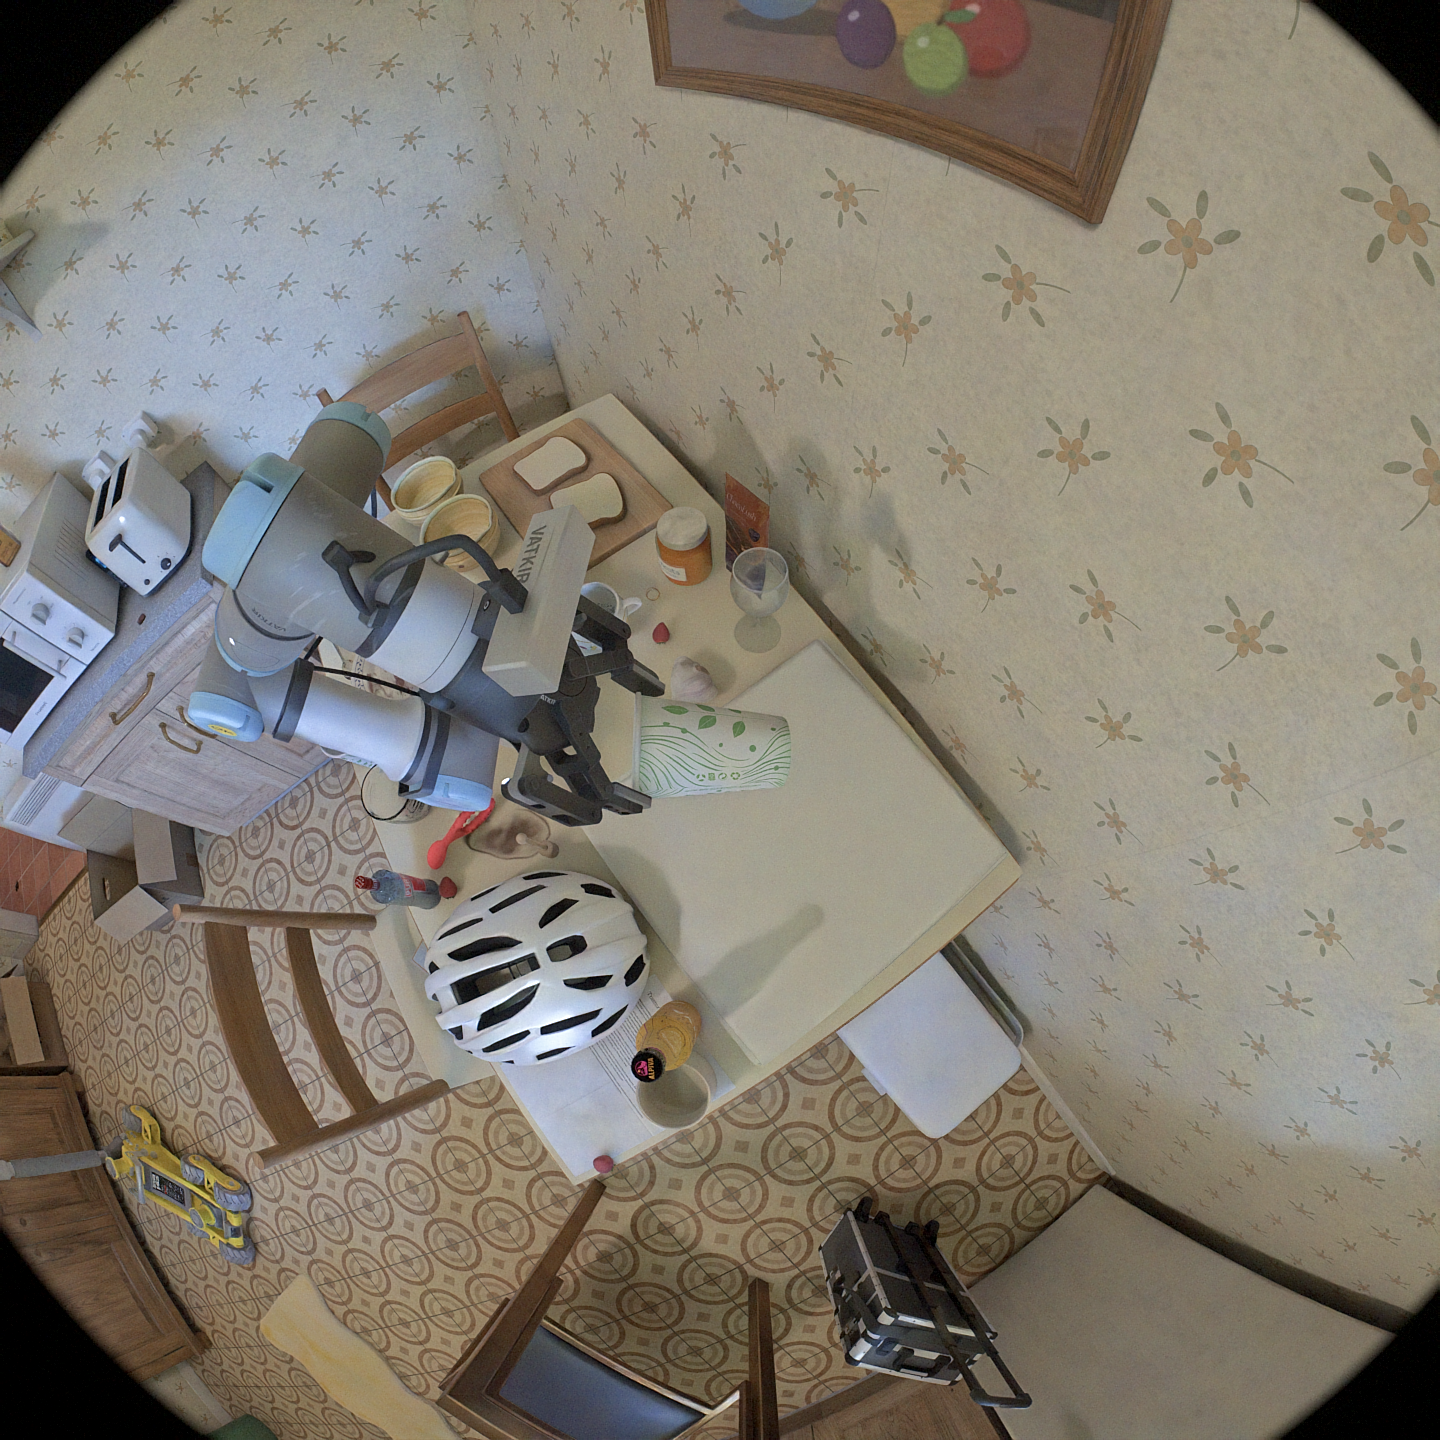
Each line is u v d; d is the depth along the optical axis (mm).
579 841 676
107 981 1128
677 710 387
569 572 244
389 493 1124
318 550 193
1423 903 190
